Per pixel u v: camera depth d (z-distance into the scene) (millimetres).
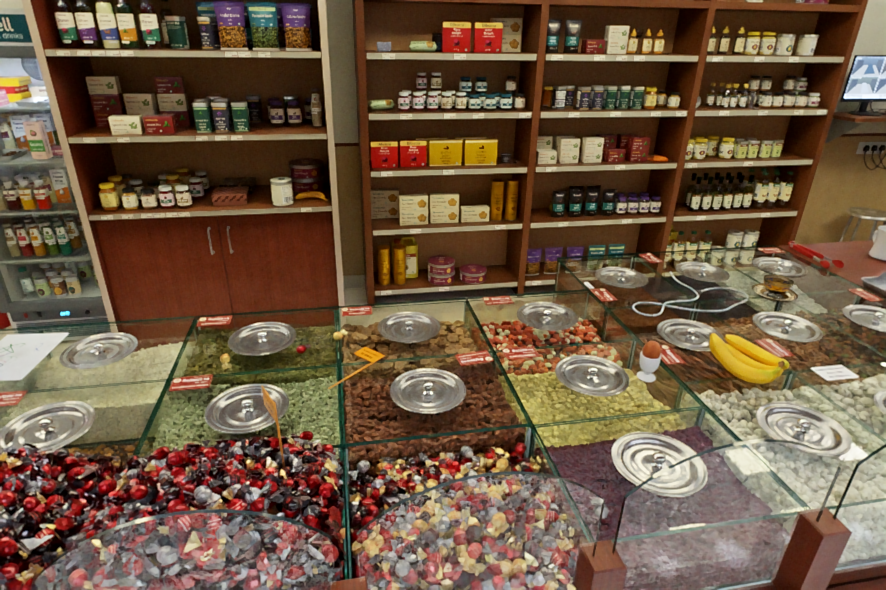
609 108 3566
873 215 4280
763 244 4437
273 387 1375
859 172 4427
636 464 1162
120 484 935
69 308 3127
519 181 3742
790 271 2125
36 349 1522
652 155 3896
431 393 1372
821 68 3813
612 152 3685
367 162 3355
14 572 799
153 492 922
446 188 3845
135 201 2688
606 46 3415
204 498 871
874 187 4515
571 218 3828
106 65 2781
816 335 1655
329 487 990
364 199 3448
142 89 2854
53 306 3105
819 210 4512
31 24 2258
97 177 2751
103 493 948
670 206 3866
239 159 3086
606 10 3539
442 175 3801
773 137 4140
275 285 2973
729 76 3876
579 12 3514
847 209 4414
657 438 1223
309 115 2941
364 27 3327
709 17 3361
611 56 3353
